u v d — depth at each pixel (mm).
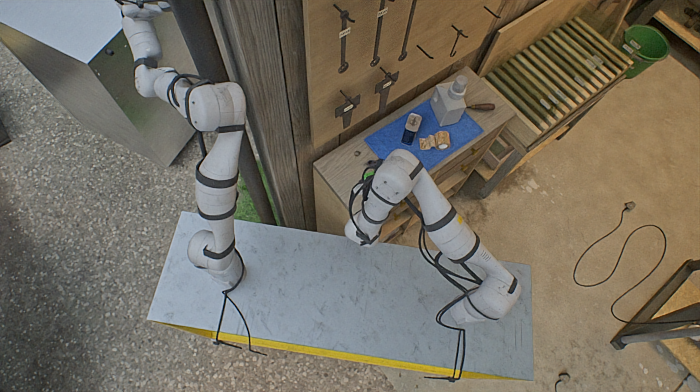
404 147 1589
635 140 2731
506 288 1045
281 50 997
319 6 887
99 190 2402
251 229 1416
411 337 1300
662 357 2177
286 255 1386
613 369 2142
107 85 1714
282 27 931
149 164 2485
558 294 2289
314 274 1365
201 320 1289
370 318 1317
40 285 2170
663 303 2247
